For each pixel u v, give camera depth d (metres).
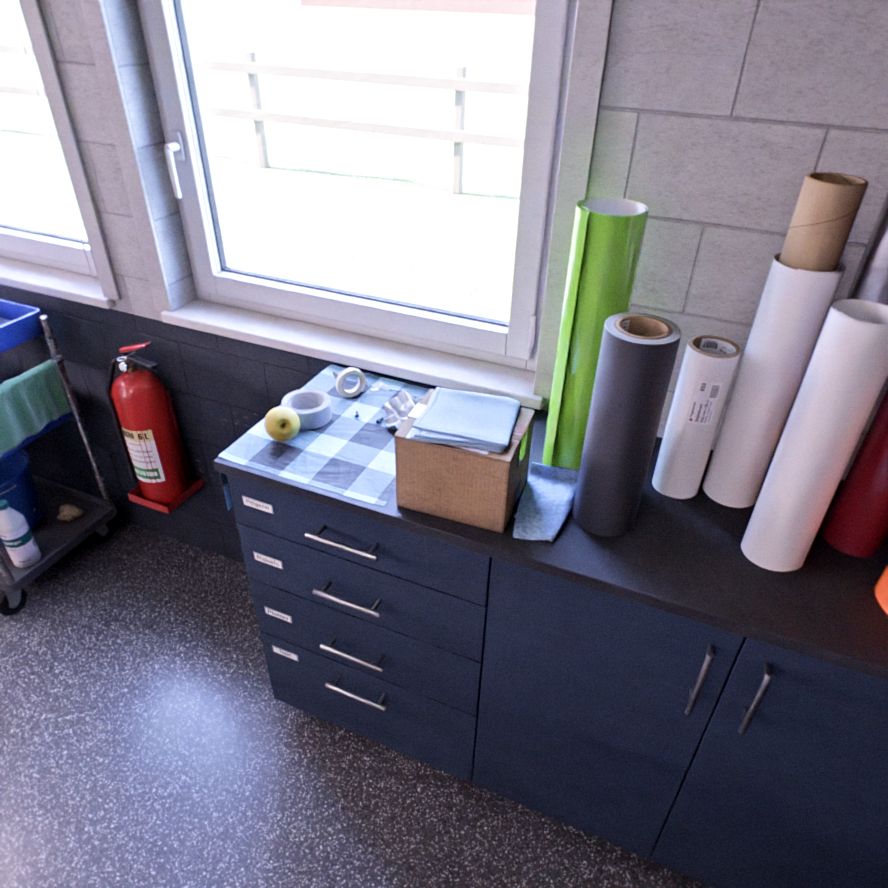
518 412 1.270
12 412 1.975
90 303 2.015
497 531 1.246
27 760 1.857
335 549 1.440
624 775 1.456
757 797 1.320
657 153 1.217
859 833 1.259
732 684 1.187
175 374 2.078
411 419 1.247
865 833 1.253
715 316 1.330
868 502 1.151
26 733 1.922
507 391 1.590
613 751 1.426
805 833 1.320
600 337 1.192
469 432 1.190
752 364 1.172
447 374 1.652
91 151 1.741
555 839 1.715
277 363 1.878
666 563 1.190
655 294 1.354
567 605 1.248
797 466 1.065
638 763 1.414
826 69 1.058
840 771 1.195
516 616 1.321
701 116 1.159
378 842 1.700
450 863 1.663
